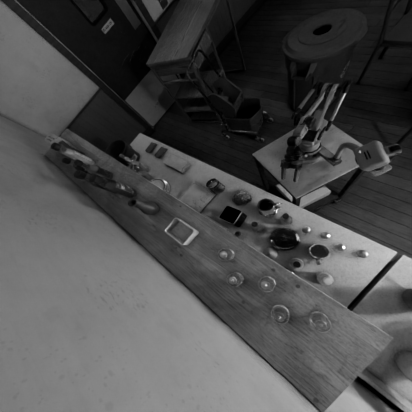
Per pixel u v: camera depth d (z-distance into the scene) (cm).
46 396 21.6
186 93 233.6
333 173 102.0
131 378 28.5
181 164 141.6
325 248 92.8
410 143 171.7
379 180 172.3
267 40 273.0
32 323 27.9
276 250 104.7
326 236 90.0
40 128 209.8
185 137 277.2
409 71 189.8
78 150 110.0
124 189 81.2
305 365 48.4
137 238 80.4
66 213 67.5
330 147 106.6
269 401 39.4
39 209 59.6
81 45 195.0
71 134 126.5
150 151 162.3
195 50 178.7
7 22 155.2
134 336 35.7
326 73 167.8
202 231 70.1
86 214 76.7
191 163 144.8
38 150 135.3
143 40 227.8
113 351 30.8
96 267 48.5
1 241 39.0
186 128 281.8
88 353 28.4
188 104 258.3
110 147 161.3
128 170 95.0
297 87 190.1
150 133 304.3
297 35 162.9
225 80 184.8
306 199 160.6
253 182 217.4
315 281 93.9
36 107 197.4
